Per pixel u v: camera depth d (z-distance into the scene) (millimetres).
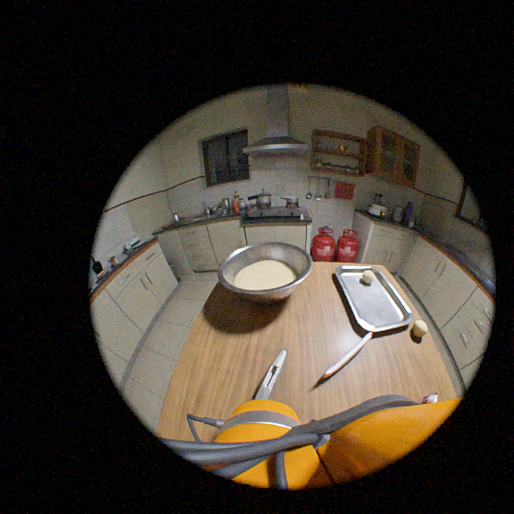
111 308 567
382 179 1409
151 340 990
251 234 1557
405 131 777
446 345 866
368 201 1673
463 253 916
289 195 1702
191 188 1492
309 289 427
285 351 252
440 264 1029
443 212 1125
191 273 1918
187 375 209
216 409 169
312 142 1115
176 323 1215
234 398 192
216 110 721
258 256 462
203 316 337
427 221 1506
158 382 690
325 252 1709
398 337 283
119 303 668
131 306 819
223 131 992
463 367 549
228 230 1509
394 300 377
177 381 193
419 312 1328
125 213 798
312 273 492
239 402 188
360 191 1590
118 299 658
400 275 1886
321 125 1003
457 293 794
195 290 1648
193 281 1803
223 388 204
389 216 1680
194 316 1315
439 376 174
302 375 235
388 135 787
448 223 1083
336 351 273
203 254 1715
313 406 188
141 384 605
